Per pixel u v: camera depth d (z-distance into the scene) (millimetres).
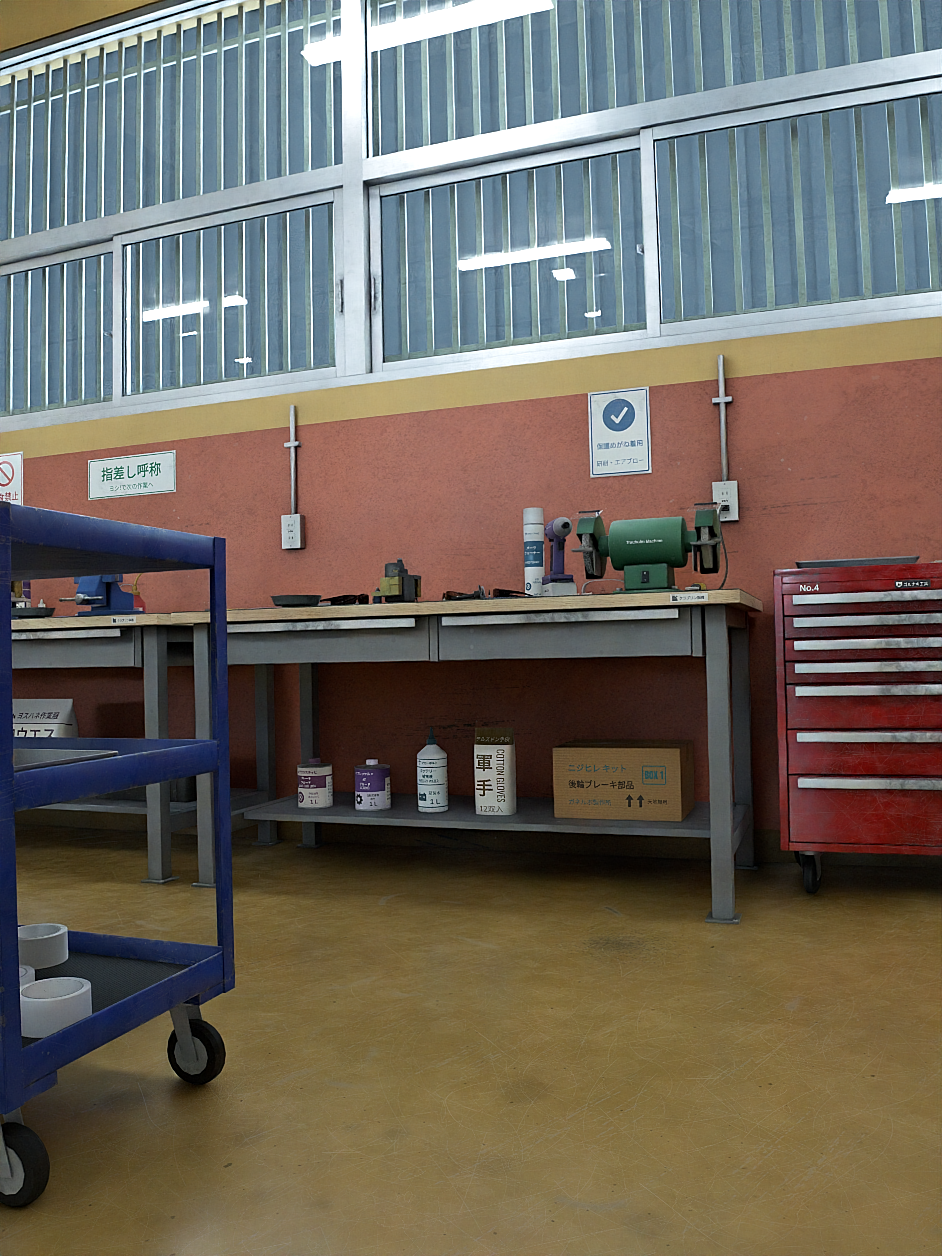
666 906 2568
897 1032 1676
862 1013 1771
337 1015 1840
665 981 1986
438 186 3536
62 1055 1224
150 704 2981
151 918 2553
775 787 3050
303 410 3632
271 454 3672
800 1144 1306
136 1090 1521
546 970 2077
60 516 1257
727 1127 1363
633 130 3260
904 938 2215
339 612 2714
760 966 2059
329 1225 1145
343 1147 1335
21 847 3549
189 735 3776
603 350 3267
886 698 2510
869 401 2974
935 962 2038
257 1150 1329
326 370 3628
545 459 3316
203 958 1594
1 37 4179
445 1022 1794
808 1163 1255
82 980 1374
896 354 2951
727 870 2404
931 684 2471
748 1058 1595
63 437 4009
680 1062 1589
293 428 3622
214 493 3754
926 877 2783
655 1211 1159
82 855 3392
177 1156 1313
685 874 2925
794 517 3044
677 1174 1242
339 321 3613
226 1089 1524
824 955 2116
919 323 2929
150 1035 1750
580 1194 1203
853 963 2055
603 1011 1830
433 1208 1179
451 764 3413
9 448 4107
